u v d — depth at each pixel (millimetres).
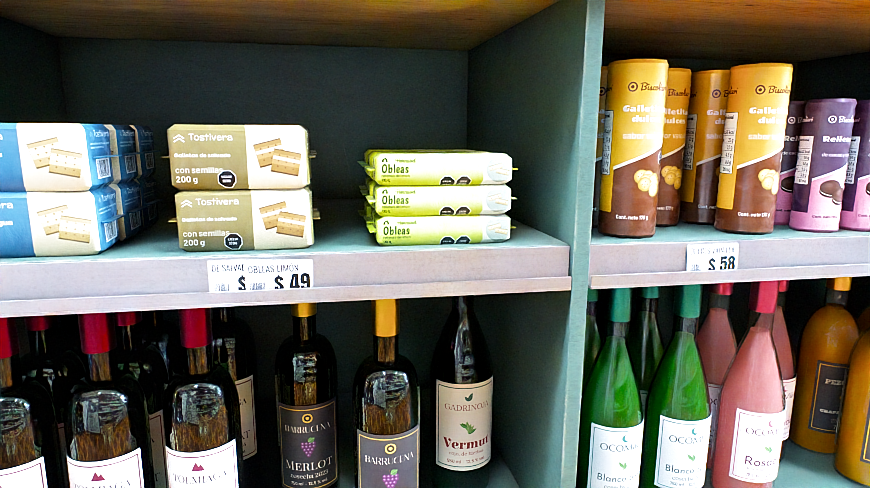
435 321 1034
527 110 687
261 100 907
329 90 923
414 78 945
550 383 641
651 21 695
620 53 974
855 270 637
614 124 600
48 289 491
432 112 961
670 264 601
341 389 1025
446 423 714
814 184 649
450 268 556
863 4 597
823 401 819
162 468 655
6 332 534
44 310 486
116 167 563
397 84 942
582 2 536
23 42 740
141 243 568
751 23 703
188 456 561
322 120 930
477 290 557
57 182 494
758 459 698
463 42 867
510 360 780
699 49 922
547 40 621
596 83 543
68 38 840
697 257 603
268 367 992
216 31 785
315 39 848
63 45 841
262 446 849
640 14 655
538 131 654
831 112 629
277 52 898
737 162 634
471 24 722
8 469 532
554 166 612
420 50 938
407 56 936
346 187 958
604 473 663
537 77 652
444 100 961
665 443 681
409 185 557
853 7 612
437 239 568
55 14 677
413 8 631
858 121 656
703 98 683
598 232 649
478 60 892
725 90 671
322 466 679
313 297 527
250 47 889
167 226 670
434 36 814
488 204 570
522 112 704
